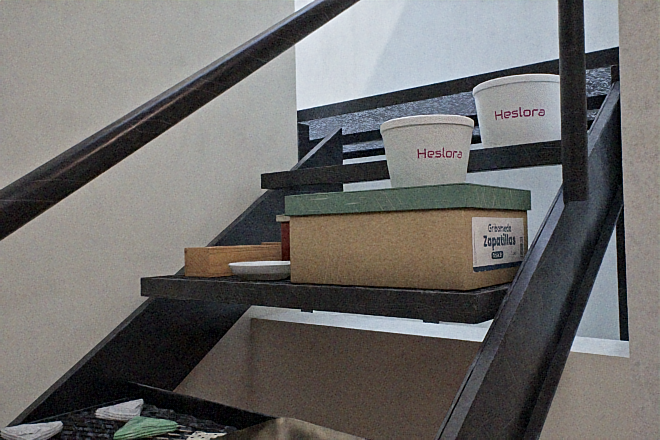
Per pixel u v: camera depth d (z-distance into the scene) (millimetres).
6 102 868
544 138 896
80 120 952
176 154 1090
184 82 294
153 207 1049
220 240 1098
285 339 1156
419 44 2072
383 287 709
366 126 1710
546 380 721
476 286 657
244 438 643
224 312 1100
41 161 903
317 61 2362
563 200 760
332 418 1082
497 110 911
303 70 2408
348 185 2261
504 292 655
